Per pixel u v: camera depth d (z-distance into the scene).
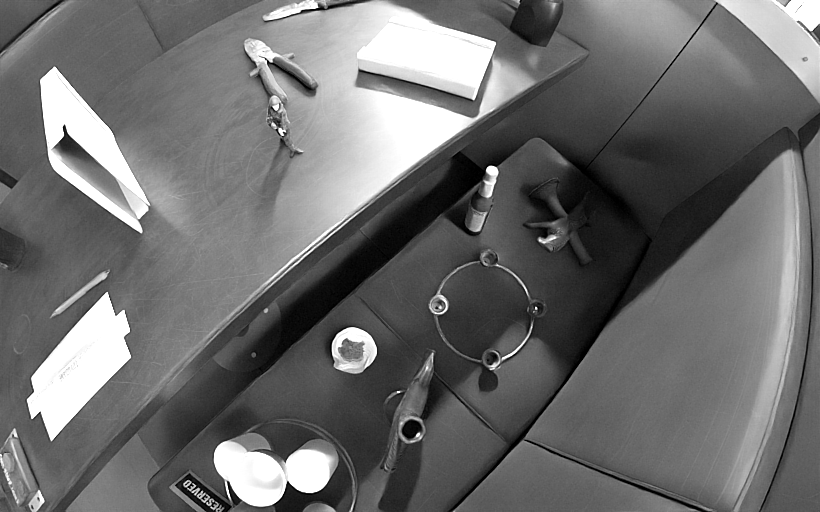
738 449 0.130
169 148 0.361
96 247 0.301
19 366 0.228
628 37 0.446
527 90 0.445
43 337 0.250
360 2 0.518
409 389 0.436
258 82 0.412
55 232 0.302
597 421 0.307
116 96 0.403
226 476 0.363
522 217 0.682
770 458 0.111
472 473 0.499
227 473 0.365
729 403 0.163
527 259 0.647
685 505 0.136
